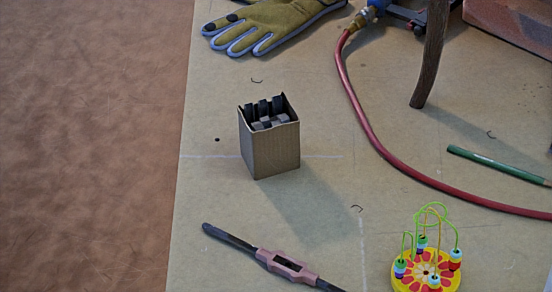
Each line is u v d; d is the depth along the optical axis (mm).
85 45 3019
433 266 1364
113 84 2894
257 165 1483
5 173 2661
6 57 2990
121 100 2846
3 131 2771
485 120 1579
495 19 1696
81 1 3170
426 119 1584
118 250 2470
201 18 1775
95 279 2410
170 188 2608
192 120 1596
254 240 1423
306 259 1397
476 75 1653
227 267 1391
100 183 2627
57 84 2900
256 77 1663
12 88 2893
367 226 1436
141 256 2455
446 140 1551
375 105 1609
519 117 1582
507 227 1428
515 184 1484
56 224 2533
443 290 1336
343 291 1343
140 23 3086
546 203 1457
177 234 1434
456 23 1748
